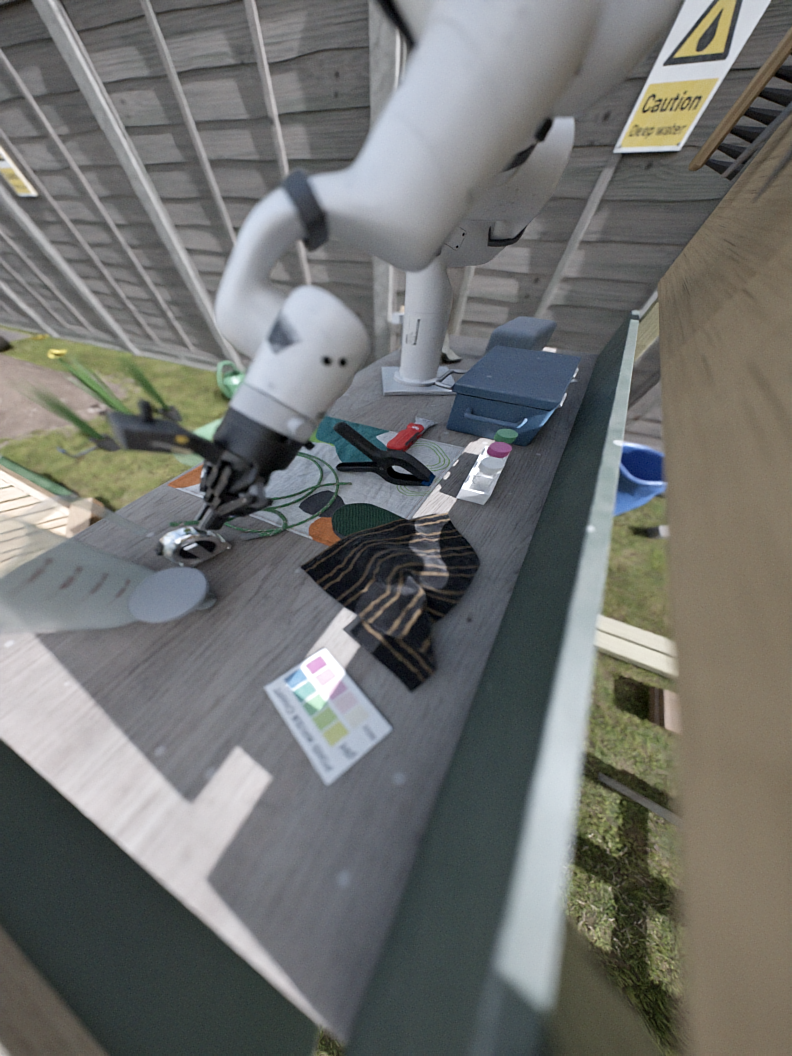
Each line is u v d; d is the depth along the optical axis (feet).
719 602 0.345
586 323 4.150
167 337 8.238
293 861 0.596
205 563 1.082
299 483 1.383
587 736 2.819
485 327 4.726
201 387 7.982
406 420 1.788
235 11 3.026
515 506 1.290
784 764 0.226
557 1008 0.328
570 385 2.137
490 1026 0.294
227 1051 0.577
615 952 2.005
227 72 3.419
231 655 0.864
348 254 4.582
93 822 0.888
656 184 2.930
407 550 0.988
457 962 0.365
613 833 2.387
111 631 0.911
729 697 0.283
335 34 2.907
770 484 0.372
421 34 0.503
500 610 0.963
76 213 5.884
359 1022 0.466
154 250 5.926
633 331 1.862
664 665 2.925
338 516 1.224
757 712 0.258
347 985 0.502
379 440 1.634
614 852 2.316
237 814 0.641
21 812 0.828
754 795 0.231
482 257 1.443
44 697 0.790
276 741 0.728
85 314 8.859
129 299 7.496
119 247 6.203
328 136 3.545
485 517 1.244
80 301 8.375
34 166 5.364
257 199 4.425
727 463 0.460
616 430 1.058
